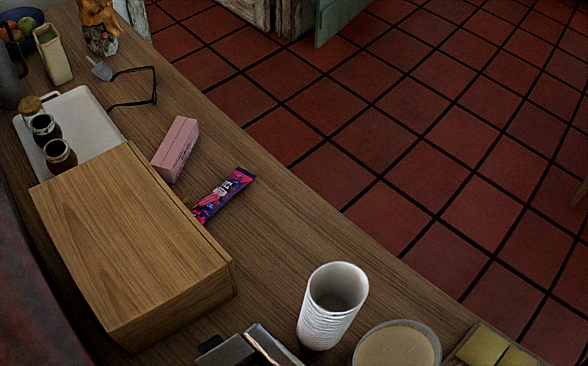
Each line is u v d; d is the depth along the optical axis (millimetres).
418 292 698
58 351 450
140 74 1364
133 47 1484
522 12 2980
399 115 2285
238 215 923
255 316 705
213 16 3242
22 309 504
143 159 859
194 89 1294
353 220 1769
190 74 2717
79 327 676
